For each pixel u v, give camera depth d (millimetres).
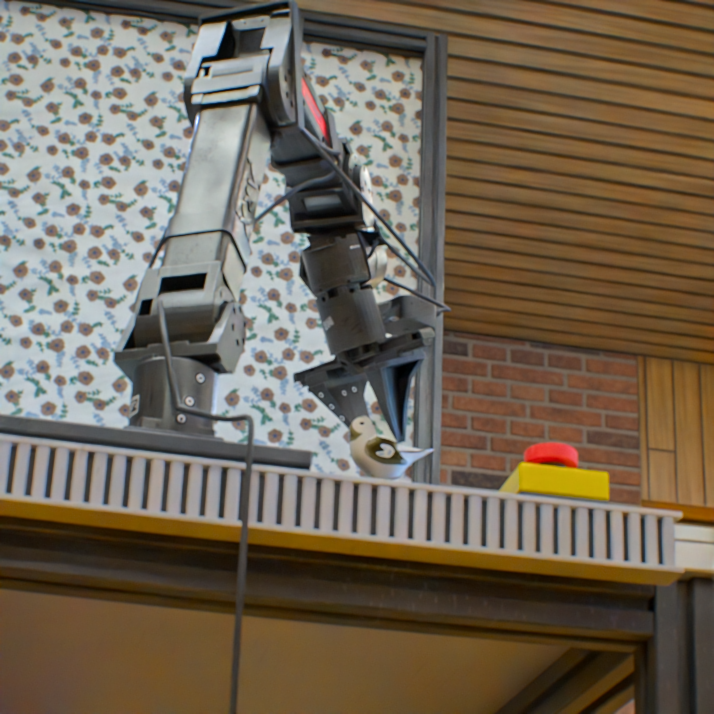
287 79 1465
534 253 5165
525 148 4682
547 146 4645
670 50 4230
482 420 5529
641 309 5451
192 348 1259
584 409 5622
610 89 4394
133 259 2259
